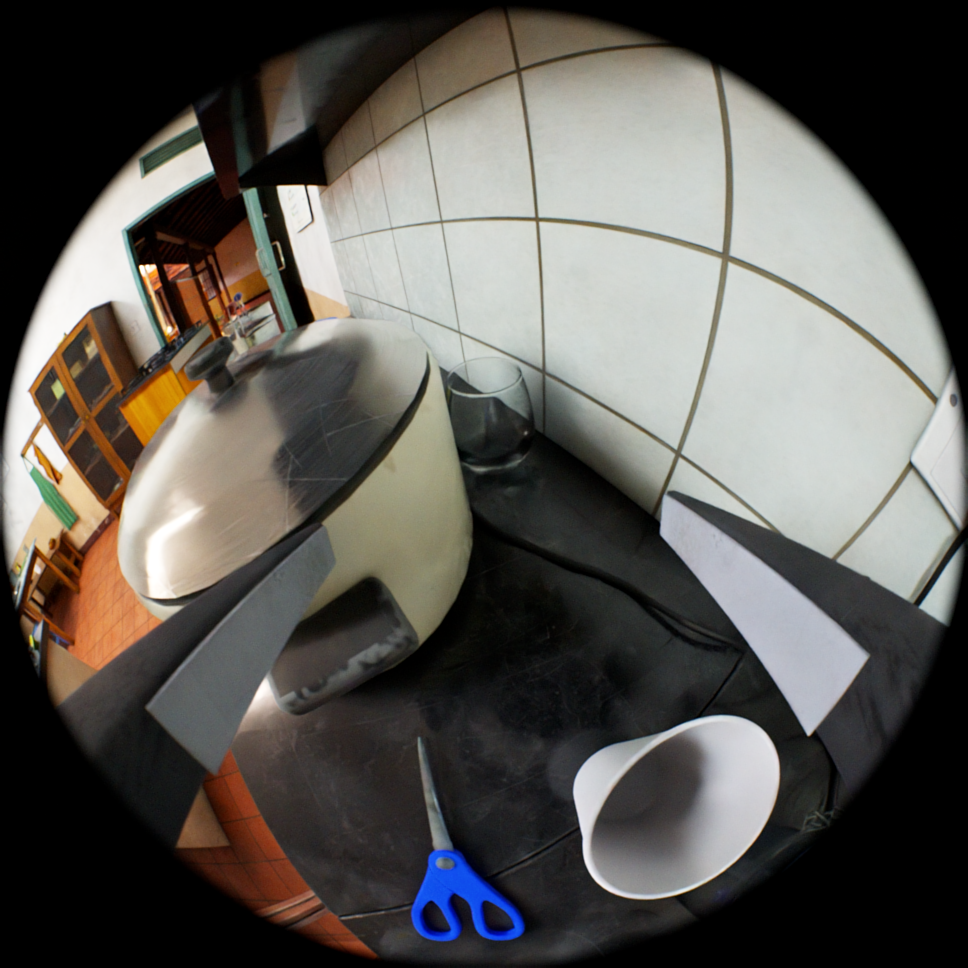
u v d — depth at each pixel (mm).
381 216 370
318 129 238
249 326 379
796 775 90
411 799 152
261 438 111
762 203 70
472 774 165
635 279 172
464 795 154
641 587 243
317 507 105
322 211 551
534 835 127
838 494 113
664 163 96
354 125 245
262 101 85
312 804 140
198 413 127
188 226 2386
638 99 67
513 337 317
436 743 182
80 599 1066
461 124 162
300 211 700
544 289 244
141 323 1209
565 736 177
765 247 87
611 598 241
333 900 69
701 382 176
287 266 1624
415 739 184
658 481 258
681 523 83
